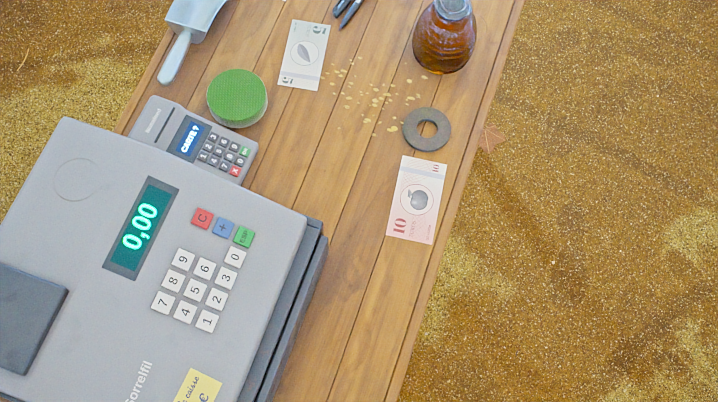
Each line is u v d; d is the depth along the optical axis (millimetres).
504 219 1848
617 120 1962
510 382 1696
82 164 856
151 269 830
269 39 1139
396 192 1045
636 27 2076
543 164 1908
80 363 782
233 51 1130
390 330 972
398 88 1112
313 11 1161
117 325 803
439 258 1011
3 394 838
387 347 963
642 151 1929
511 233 1834
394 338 968
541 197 1873
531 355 1721
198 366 818
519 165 1905
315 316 976
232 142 1038
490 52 1139
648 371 1713
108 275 814
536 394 1687
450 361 1711
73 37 2020
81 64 1988
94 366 785
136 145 867
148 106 1031
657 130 1953
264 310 858
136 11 2057
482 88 1115
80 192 843
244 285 858
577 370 1710
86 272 808
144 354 804
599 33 2065
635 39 2060
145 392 794
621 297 1779
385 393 941
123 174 852
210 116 1086
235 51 1130
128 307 812
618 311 1765
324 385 943
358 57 1130
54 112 1932
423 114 1086
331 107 1097
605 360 1720
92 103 1944
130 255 825
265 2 1165
